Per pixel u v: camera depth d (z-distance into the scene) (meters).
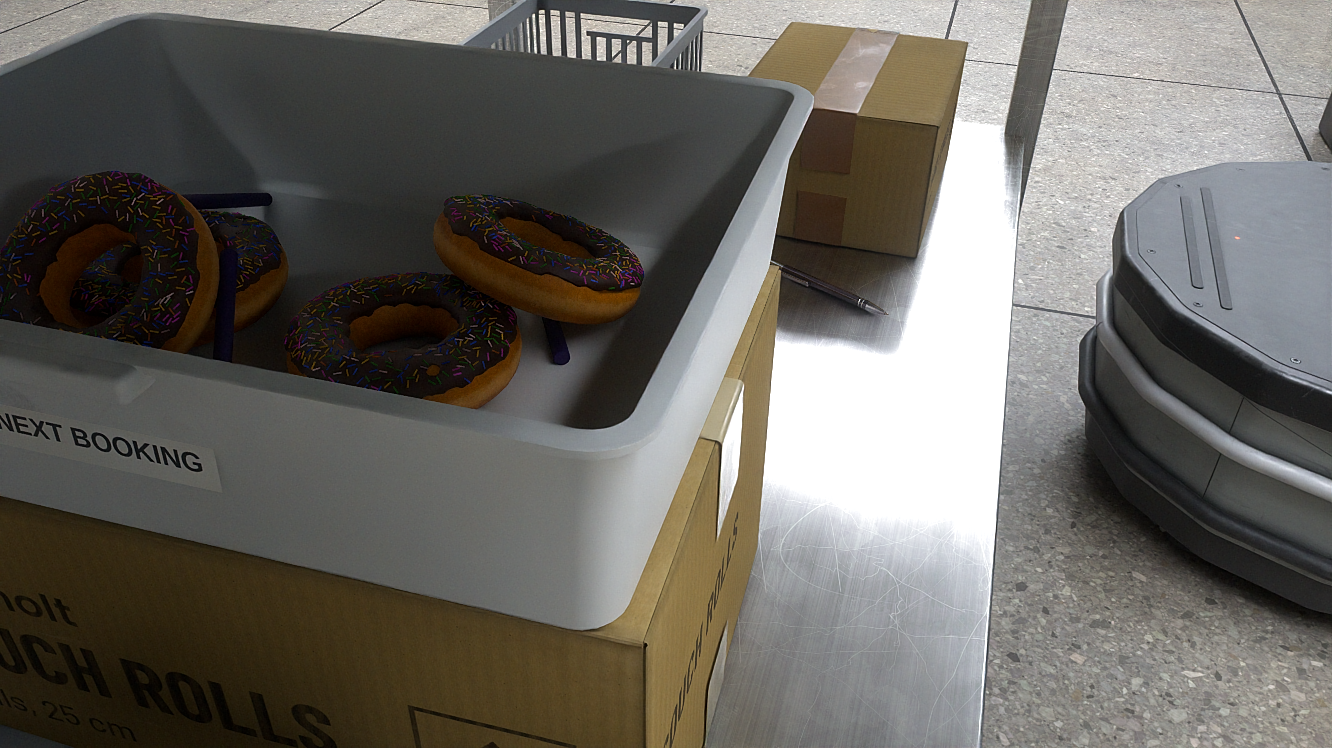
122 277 0.511
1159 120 1.994
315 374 0.448
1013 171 1.226
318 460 0.351
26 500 0.422
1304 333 0.912
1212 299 0.956
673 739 0.478
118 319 0.460
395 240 0.604
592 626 0.370
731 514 0.543
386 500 0.355
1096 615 0.992
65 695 0.507
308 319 0.473
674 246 0.599
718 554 0.519
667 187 0.587
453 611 0.393
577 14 1.343
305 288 0.560
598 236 0.542
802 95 0.532
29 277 0.473
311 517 0.373
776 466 0.792
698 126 0.565
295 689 0.450
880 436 0.823
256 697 0.462
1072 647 0.961
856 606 0.680
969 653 0.650
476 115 0.597
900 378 0.886
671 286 0.566
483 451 0.325
